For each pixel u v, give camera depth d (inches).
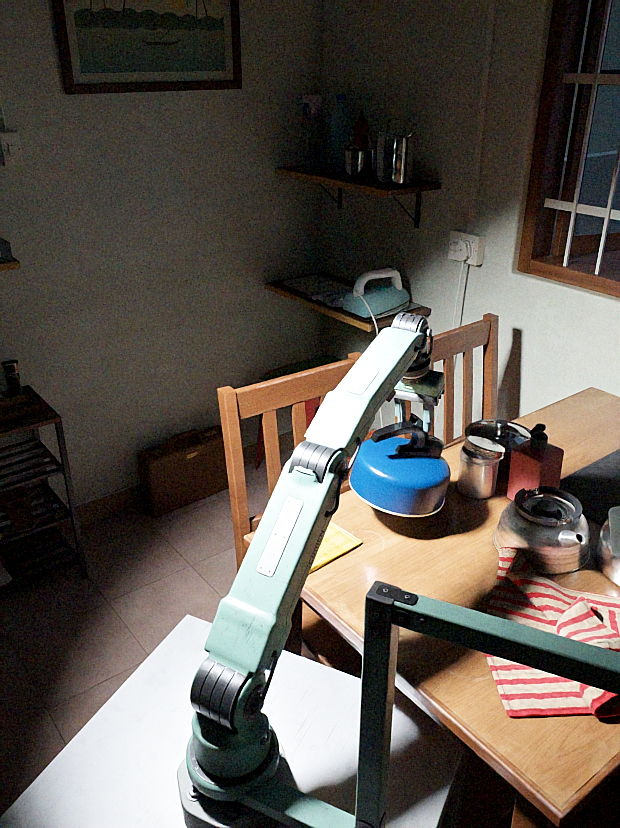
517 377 92.65
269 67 100.69
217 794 40.17
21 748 74.18
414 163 96.75
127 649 86.32
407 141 89.54
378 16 94.89
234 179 103.56
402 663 45.34
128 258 98.06
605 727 41.11
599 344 82.00
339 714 49.23
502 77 82.66
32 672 83.18
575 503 54.41
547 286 85.41
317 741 47.32
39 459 93.38
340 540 56.22
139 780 44.82
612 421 74.88
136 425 108.28
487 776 71.31
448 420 83.69
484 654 45.99
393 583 52.13
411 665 45.20
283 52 101.17
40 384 96.85
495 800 69.05
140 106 91.77
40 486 100.25
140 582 97.16
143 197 96.27
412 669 44.91
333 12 101.18
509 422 68.72
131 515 111.13
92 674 82.89
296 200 111.36
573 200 85.96
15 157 83.79
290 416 126.86
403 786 44.45
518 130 82.85
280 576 40.20
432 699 42.89
